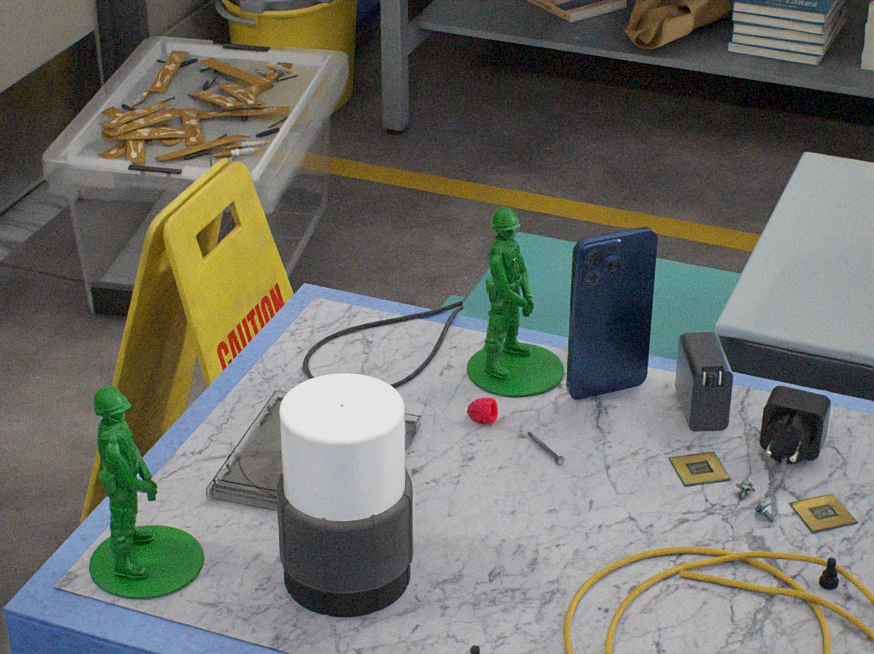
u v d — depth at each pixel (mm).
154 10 3650
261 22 3658
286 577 1250
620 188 3552
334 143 3726
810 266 1752
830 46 3619
